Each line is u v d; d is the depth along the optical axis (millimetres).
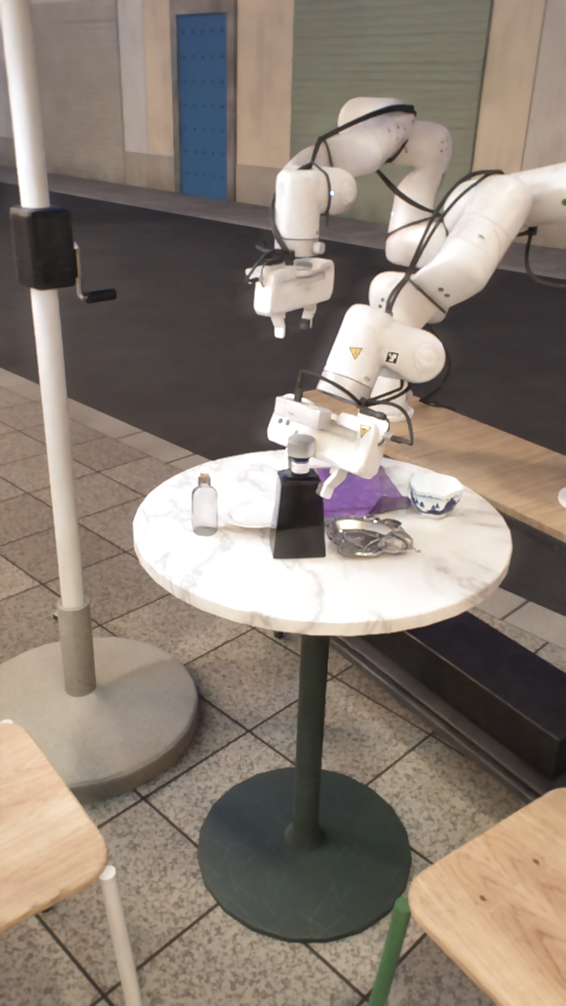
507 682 1757
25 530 2833
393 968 1075
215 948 1468
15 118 1422
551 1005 919
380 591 1160
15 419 3789
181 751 1887
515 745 1703
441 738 1967
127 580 2561
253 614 1105
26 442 3545
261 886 1560
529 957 968
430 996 1404
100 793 1754
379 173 1701
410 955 1469
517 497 1539
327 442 1178
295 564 1220
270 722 1997
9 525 2862
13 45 1373
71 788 1732
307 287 1492
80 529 2852
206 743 1925
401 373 1194
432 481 1407
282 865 1596
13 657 2196
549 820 1152
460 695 1807
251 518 1341
